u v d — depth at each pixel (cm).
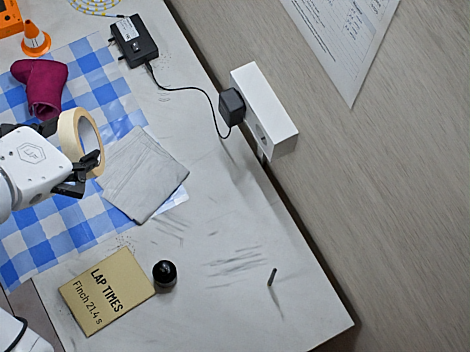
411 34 71.6
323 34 91.2
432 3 65.5
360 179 102.6
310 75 102.0
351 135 98.3
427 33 68.7
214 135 143.5
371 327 130.1
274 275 125.5
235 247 135.6
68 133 105.3
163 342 128.9
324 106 102.6
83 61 148.1
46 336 206.3
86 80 146.5
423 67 72.4
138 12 152.8
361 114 92.0
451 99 70.2
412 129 80.9
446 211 82.2
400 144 85.5
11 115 143.1
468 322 89.9
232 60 134.4
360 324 135.8
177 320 130.4
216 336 129.6
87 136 114.2
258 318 131.1
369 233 109.1
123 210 136.4
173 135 143.1
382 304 118.5
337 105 98.0
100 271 132.1
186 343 129.0
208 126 144.1
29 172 95.2
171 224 136.7
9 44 149.0
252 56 122.3
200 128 143.9
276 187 146.9
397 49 75.7
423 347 109.4
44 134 106.1
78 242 134.5
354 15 81.0
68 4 153.0
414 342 112.2
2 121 142.6
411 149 83.4
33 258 132.9
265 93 120.4
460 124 70.8
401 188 90.9
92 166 105.1
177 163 139.4
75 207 136.9
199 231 136.4
